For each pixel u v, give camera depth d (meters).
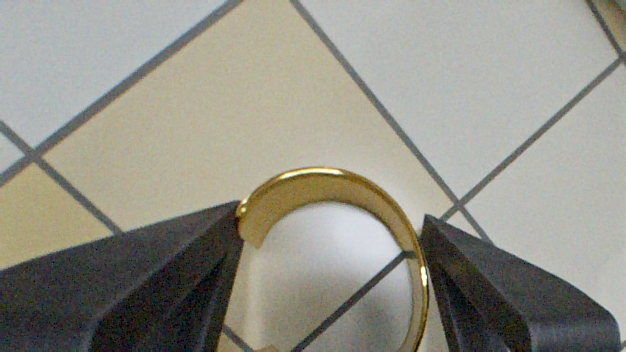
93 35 0.120
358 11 0.137
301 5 0.133
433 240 0.131
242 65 0.130
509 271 0.102
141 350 0.097
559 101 0.159
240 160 0.134
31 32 0.116
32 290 0.065
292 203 0.133
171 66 0.126
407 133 0.146
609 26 0.160
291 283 0.142
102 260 0.077
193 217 0.104
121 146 0.125
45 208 0.122
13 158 0.119
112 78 0.122
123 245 0.083
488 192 0.156
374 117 0.142
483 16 0.148
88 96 0.121
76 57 0.120
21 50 0.116
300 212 0.140
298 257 0.142
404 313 0.153
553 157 0.161
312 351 0.147
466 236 0.122
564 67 0.158
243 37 0.130
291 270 0.142
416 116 0.146
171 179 0.129
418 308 0.141
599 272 0.172
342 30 0.137
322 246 0.143
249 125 0.133
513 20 0.150
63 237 0.124
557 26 0.155
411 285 0.153
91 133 0.123
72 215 0.124
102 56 0.121
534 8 0.152
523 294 0.091
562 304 0.089
